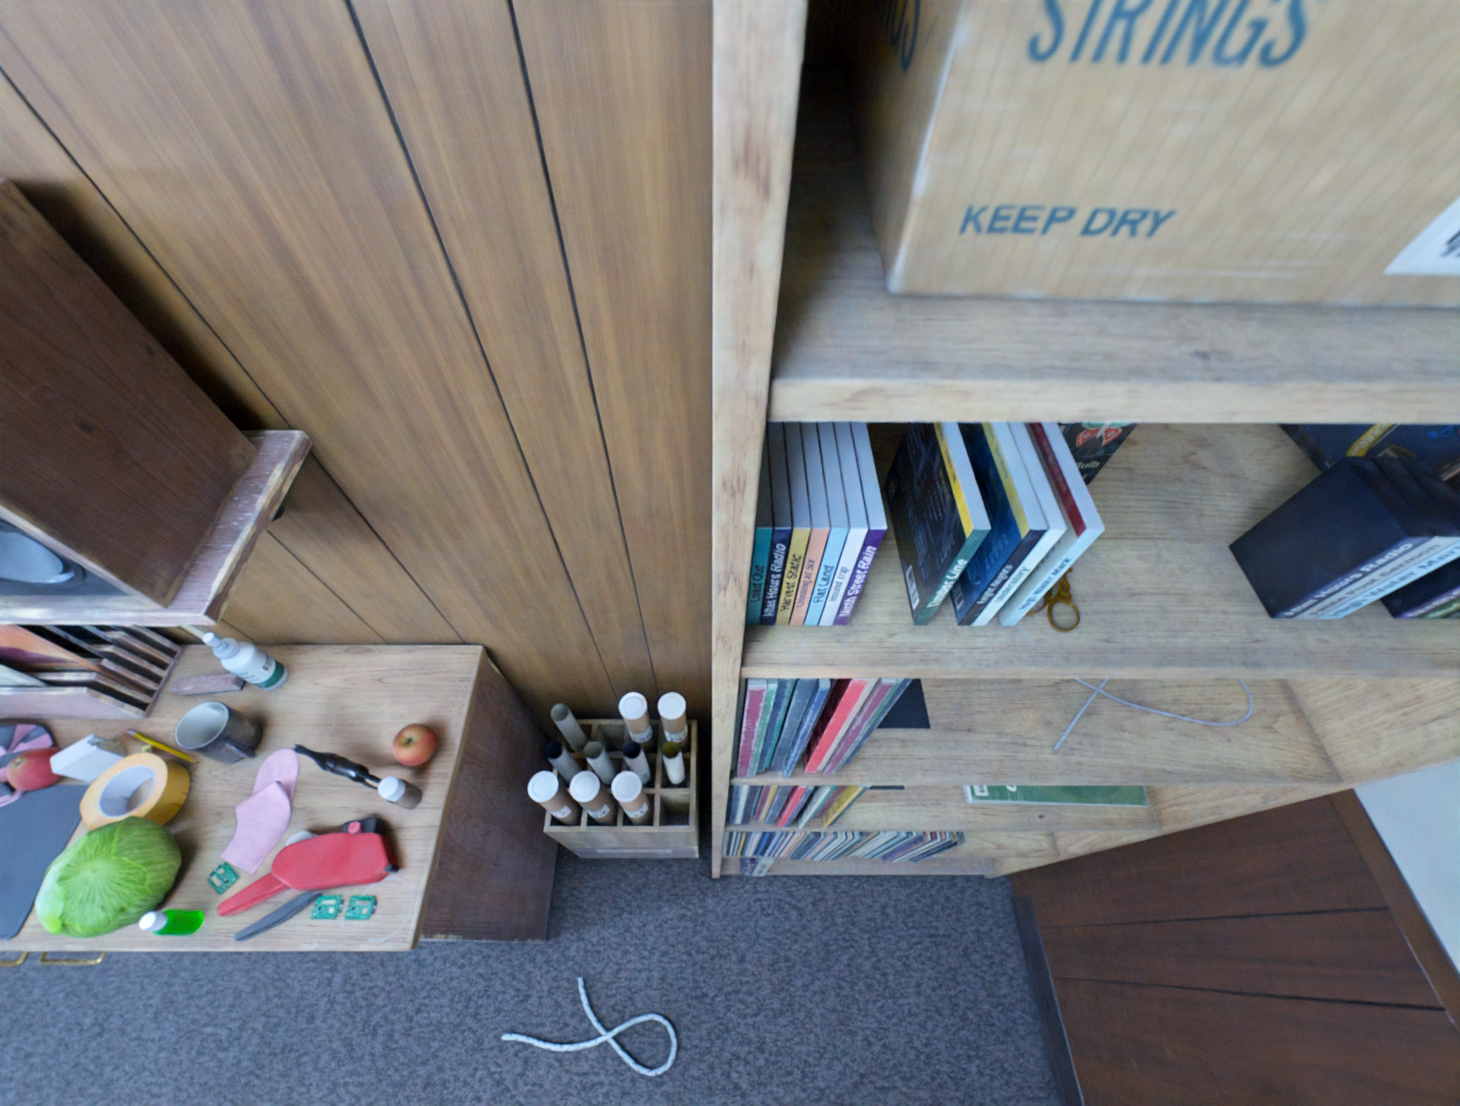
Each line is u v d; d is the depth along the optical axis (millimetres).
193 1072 1437
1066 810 1032
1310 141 190
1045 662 432
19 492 427
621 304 543
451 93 409
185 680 1068
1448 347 224
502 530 837
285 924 889
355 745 1038
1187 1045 1048
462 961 1564
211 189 461
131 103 414
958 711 770
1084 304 238
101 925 810
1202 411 223
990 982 1545
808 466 370
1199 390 215
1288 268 225
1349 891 782
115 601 533
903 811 1029
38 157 442
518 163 446
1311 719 764
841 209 280
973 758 737
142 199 467
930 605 421
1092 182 203
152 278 522
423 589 975
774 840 1126
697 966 1561
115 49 389
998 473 384
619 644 1152
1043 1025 1491
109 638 1010
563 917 1621
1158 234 217
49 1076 1432
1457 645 441
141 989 1527
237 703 1079
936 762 734
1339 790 743
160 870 861
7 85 405
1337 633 446
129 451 507
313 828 963
